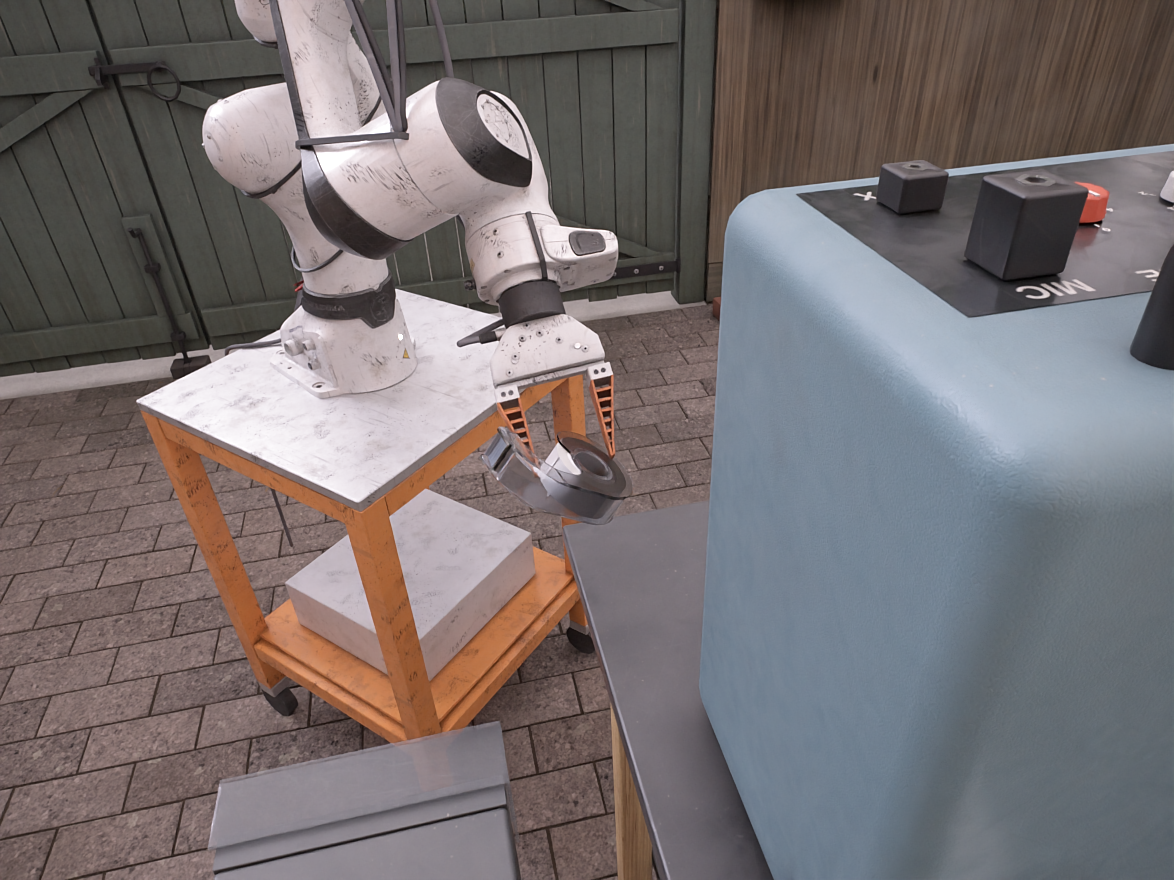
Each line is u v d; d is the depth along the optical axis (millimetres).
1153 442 218
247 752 1440
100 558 1885
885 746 316
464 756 1415
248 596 1334
